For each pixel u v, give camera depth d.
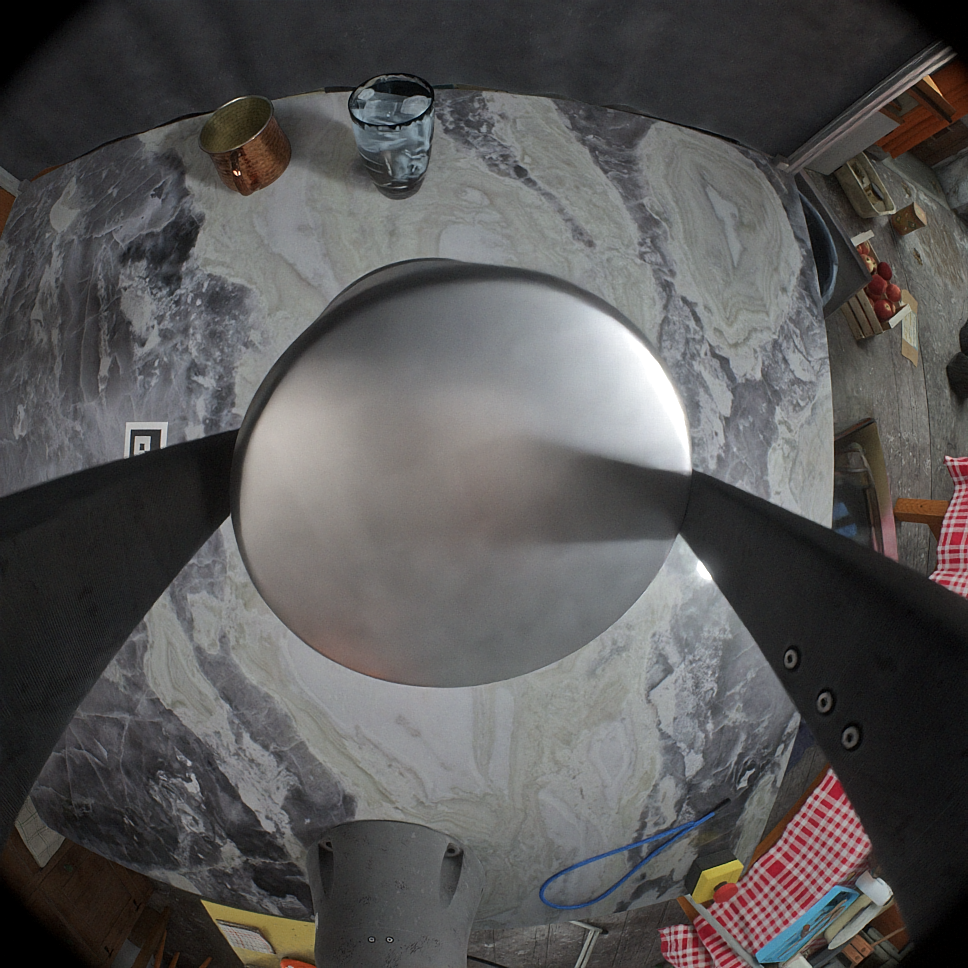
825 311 1.118
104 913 0.779
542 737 0.490
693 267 0.500
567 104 0.481
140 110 0.368
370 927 0.315
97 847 0.417
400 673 0.090
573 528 0.083
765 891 0.886
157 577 0.054
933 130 1.003
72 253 0.412
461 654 0.091
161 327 0.436
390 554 0.077
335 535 0.074
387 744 0.472
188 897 1.238
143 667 0.438
